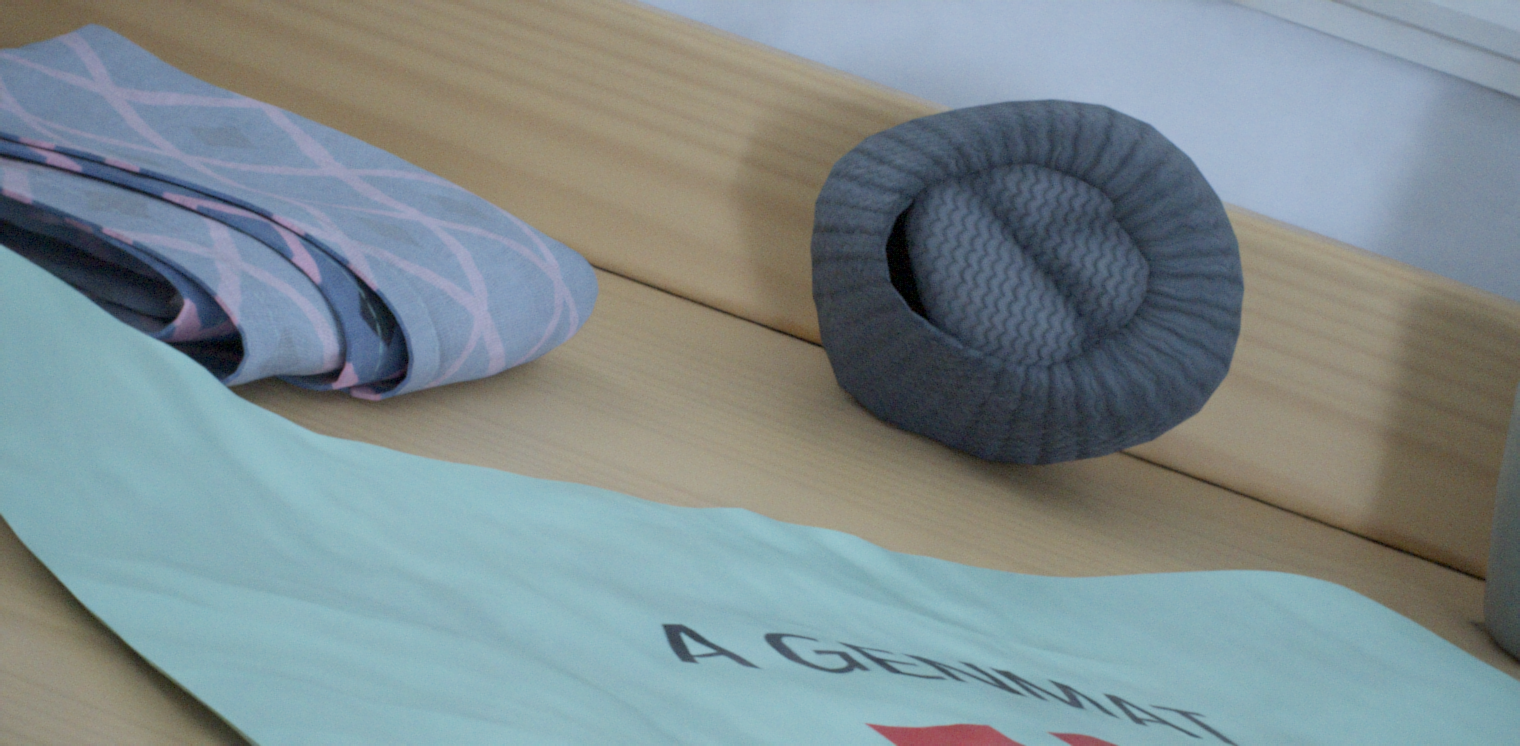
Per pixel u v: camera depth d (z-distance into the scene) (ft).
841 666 1.828
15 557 1.649
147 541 1.693
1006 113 2.444
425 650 1.611
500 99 2.783
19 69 2.308
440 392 2.226
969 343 2.426
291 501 1.843
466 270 2.215
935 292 2.429
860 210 2.449
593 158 2.775
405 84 2.794
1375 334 2.689
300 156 2.355
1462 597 2.614
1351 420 2.698
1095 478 2.611
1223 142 2.820
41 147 2.154
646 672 1.749
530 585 1.826
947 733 1.767
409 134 2.797
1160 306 2.423
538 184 2.784
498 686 1.601
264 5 2.807
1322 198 2.811
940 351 2.437
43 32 2.838
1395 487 2.697
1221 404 2.713
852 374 2.549
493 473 2.014
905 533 2.255
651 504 2.056
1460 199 2.794
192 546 1.711
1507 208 2.789
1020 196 2.424
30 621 1.570
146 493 1.726
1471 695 2.125
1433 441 2.689
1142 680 2.025
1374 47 2.778
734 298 2.767
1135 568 2.365
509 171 2.786
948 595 2.096
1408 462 2.694
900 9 2.852
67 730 1.455
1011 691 1.874
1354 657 2.163
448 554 1.836
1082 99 2.835
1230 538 2.556
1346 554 2.633
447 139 2.792
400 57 2.793
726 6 2.874
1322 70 2.802
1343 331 2.693
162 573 1.615
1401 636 2.214
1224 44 2.813
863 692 1.799
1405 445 2.693
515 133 2.783
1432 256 2.801
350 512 1.854
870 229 2.439
